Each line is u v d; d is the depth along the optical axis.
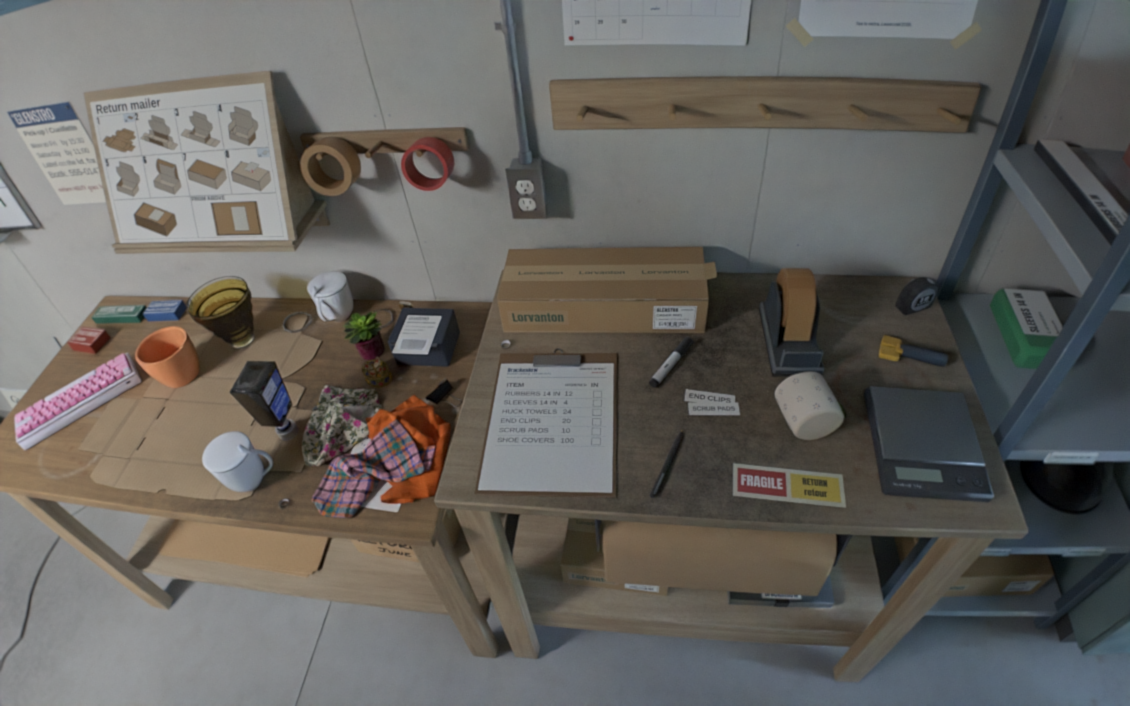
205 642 1.728
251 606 1.801
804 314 1.099
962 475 0.926
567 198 1.264
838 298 1.257
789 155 1.137
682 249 1.261
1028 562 1.453
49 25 1.092
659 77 1.054
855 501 0.941
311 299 1.552
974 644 1.550
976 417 1.025
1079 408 1.061
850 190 1.171
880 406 1.025
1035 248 1.200
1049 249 1.196
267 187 1.194
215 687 1.635
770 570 1.030
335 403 1.228
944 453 0.950
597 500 0.981
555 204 1.278
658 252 1.261
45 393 1.396
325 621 1.758
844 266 1.300
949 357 1.123
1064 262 0.847
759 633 1.431
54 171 1.356
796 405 0.994
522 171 1.177
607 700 1.558
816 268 1.313
